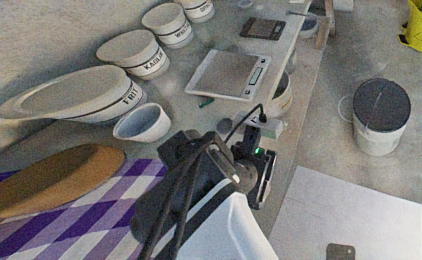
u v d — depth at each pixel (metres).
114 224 0.629
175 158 0.331
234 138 0.749
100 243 0.614
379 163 1.527
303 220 0.620
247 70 0.888
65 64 0.806
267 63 0.915
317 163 1.532
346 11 2.533
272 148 1.366
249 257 0.231
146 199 0.262
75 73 0.757
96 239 0.620
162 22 0.913
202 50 0.996
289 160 1.322
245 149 0.426
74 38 0.810
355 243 0.588
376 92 1.420
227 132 0.743
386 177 1.471
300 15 1.133
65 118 0.720
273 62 0.949
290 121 1.473
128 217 0.632
